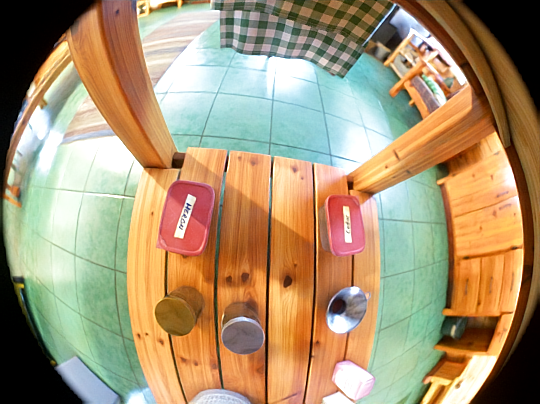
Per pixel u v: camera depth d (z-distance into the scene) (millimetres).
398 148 383
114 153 555
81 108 497
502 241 424
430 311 797
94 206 476
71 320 246
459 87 875
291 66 999
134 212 361
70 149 449
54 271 278
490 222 567
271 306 397
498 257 436
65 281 309
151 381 222
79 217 432
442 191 1129
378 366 605
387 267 768
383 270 757
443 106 218
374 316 457
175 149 457
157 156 353
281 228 456
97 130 532
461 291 714
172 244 316
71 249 377
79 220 429
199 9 1197
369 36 160
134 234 349
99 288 400
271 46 232
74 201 431
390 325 692
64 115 425
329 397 325
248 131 754
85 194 465
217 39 942
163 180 404
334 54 235
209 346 326
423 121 288
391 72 1710
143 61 160
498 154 449
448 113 210
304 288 430
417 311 764
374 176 483
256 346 254
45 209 313
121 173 551
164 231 317
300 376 350
